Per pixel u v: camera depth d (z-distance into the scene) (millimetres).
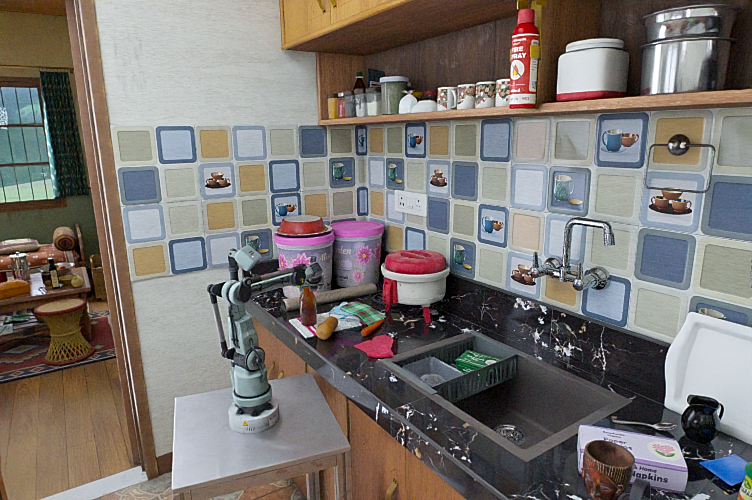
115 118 1797
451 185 1916
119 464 2220
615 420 1186
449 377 1565
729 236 1132
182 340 2091
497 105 1362
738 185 1103
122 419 2582
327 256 2112
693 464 1024
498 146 1688
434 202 2019
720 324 1159
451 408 1257
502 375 1573
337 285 2320
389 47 2095
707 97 913
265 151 2137
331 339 1702
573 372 1437
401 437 1230
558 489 963
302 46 2038
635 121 1281
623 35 1273
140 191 1886
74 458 2263
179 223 1991
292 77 2150
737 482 950
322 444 1299
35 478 2126
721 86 1013
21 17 4488
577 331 1505
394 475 1336
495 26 1625
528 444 1439
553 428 1474
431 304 2035
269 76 2092
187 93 1921
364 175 2445
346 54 2246
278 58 2099
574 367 1468
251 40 2021
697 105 1001
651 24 1043
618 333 1389
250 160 2108
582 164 1427
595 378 1399
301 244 2026
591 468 864
